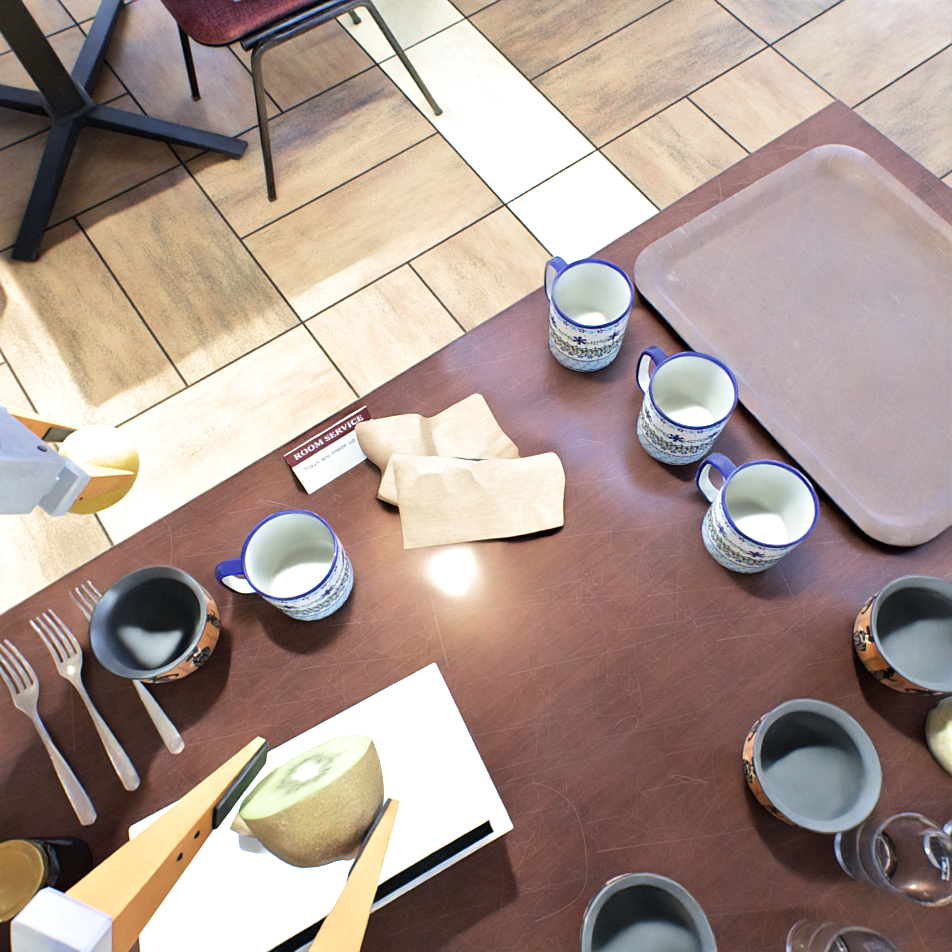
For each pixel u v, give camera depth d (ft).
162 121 6.892
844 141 3.460
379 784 0.986
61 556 5.521
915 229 3.232
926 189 3.347
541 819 2.409
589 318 3.103
